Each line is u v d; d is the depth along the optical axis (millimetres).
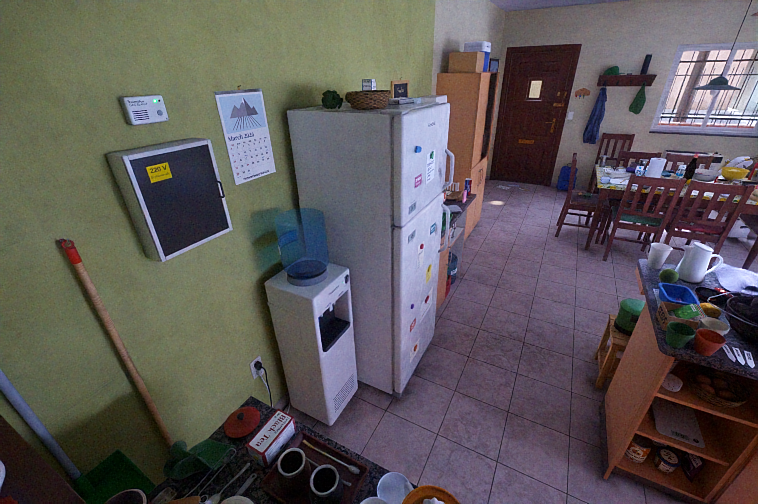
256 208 1588
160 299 1267
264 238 1673
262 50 1438
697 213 3606
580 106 5154
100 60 965
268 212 1660
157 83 1108
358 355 2106
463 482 1689
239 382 1725
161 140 1155
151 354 1280
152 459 1376
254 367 1789
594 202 3788
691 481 1558
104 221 1056
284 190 1727
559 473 1716
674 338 1235
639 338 1633
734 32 4122
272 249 1738
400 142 1370
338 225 1722
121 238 1108
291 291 1577
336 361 1835
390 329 1869
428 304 2204
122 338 1175
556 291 3105
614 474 1706
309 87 1733
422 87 2976
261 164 1551
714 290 1495
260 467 943
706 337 1238
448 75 3166
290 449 882
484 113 3450
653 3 4338
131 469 1242
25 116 856
